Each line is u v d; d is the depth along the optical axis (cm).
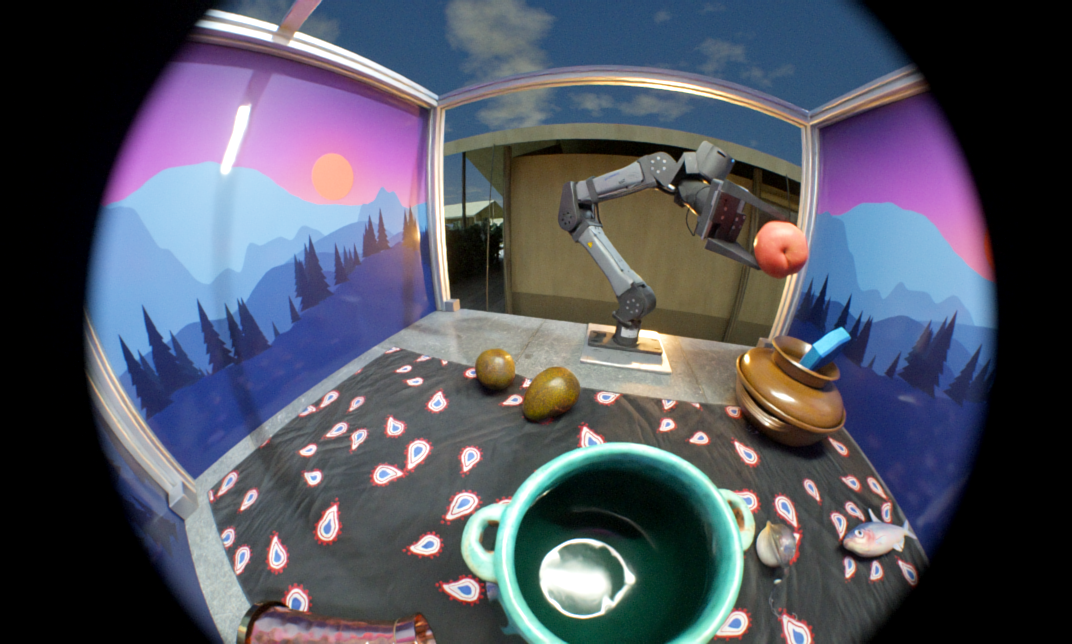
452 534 17.7
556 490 15.1
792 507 13.9
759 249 22.4
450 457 27.2
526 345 56.8
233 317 18.2
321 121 23.7
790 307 43.6
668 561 11.5
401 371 44.4
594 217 52.4
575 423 34.0
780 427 21.1
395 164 47.1
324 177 30.1
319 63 15.2
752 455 23.5
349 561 11.5
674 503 11.6
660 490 12.5
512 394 40.2
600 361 48.8
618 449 12.0
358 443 26.2
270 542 8.5
